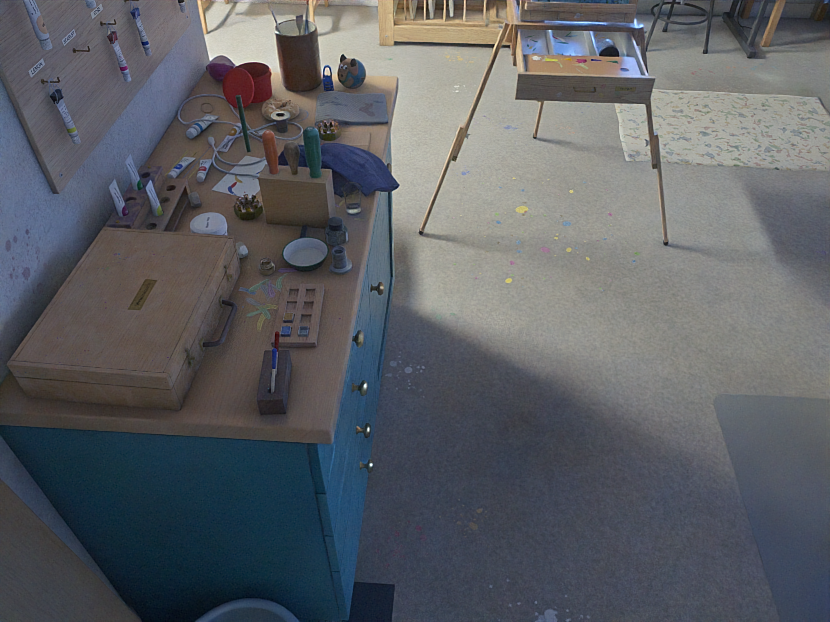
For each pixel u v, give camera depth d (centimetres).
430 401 213.9
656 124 339.1
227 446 107.0
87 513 126.4
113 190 125.3
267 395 102.2
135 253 119.3
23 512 108.3
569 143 326.1
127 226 127.4
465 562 176.2
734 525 183.8
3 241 107.8
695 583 172.4
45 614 112.9
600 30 216.8
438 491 191.1
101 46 131.9
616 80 195.6
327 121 168.4
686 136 330.8
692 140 328.1
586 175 306.2
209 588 147.4
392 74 378.6
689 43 409.4
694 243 271.3
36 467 115.7
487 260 263.4
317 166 129.0
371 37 414.6
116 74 138.2
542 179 303.8
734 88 367.5
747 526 183.6
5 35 103.9
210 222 130.2
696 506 187.9
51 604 114.4
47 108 115.5
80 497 122.2
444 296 248.7
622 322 239.3
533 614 166.7
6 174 107.7
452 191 296.9
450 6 398.8
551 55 208.6
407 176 305.3
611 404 213.2
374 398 189.7
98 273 115.5
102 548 136.8
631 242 271.6
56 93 114.7
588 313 242.5
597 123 339.9
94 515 126.8
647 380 220.3
